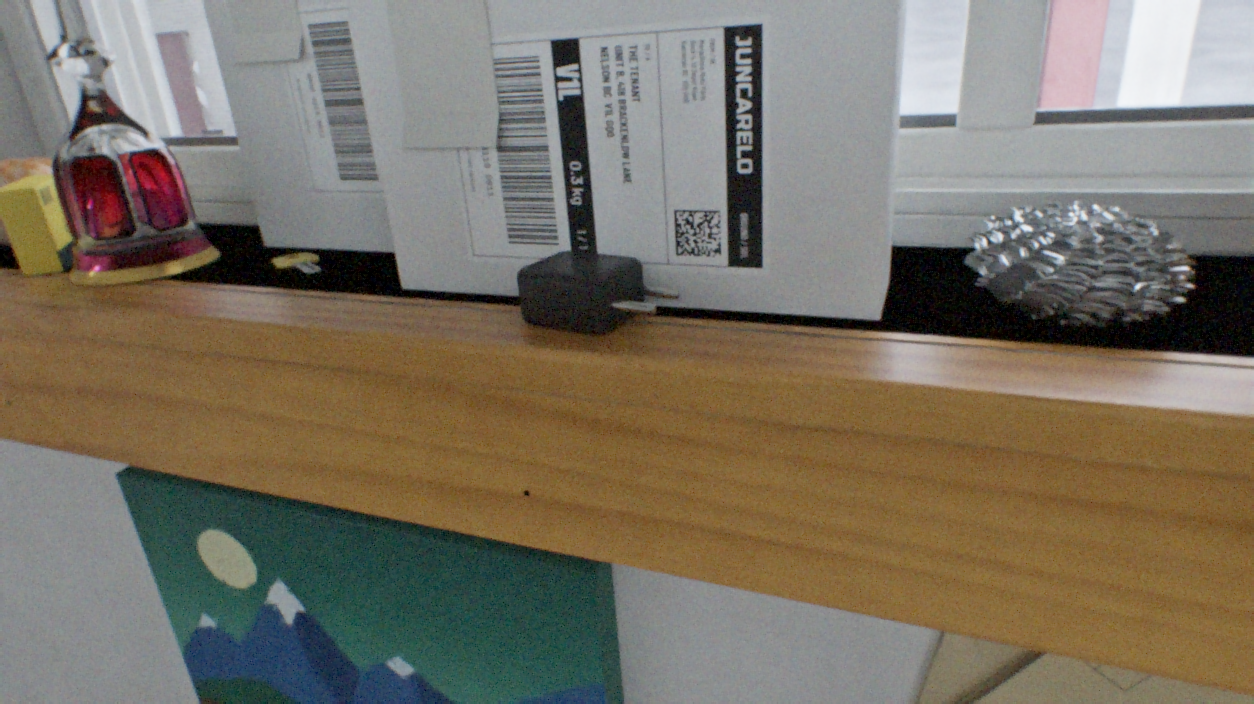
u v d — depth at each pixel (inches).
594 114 11.69
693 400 10.33
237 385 15.06
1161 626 9.87
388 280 15.07
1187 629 9.76
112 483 19.61
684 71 10.93
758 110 10.75
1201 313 10.69
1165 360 9.51
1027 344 10.07
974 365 9.56
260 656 18.47
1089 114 14.67
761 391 9.89
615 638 14.56
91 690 24.73
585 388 10.93
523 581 14.02
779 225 11.27
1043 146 14.86
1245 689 9.77
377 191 16.78
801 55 10.29
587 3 11.11
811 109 10.50
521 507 13.39
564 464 12.65
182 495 17.15
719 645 13.90
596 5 11.07
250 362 14.65
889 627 12.37
